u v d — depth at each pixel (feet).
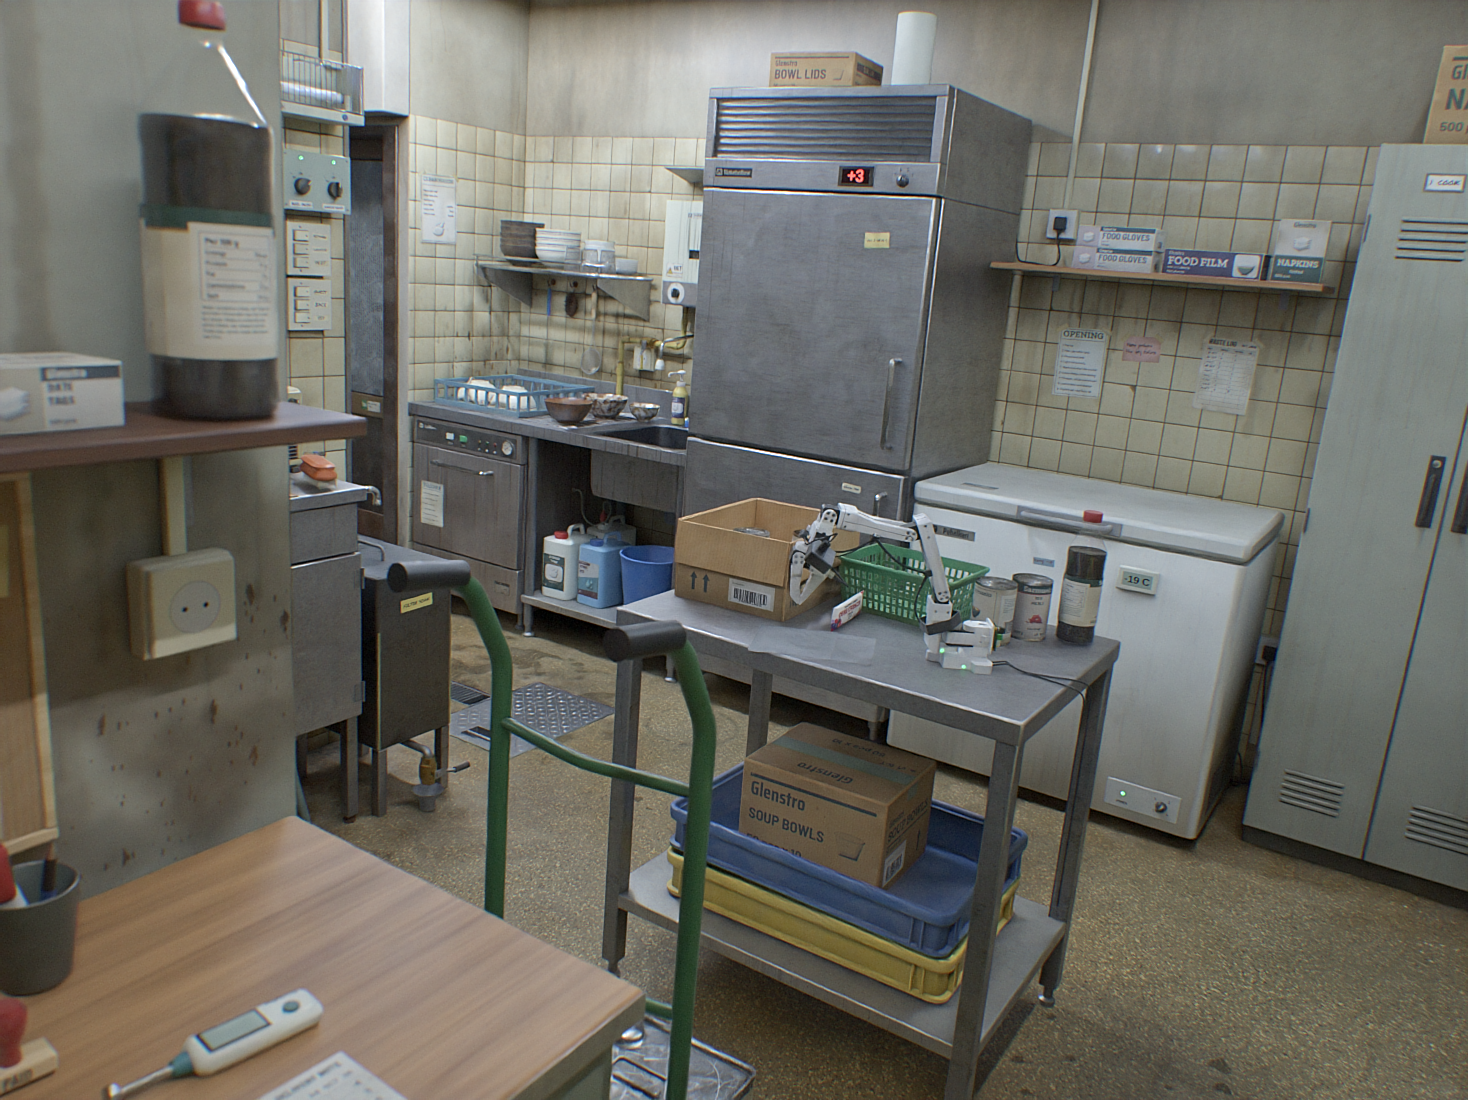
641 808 9.850
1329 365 10.430
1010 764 5.646
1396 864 9.356
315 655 8.502
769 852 6.843
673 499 12.478
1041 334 11.827
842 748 7.384
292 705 4.018
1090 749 7.094
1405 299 8.663
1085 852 9.695
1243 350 10.799
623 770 4.035
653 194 14.176
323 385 9.784
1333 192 10.186
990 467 11.712
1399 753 9.207
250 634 3.816
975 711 5.686
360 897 3.549
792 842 7.047
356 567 8.660
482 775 10.227
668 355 14.467
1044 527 10.044
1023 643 6.800
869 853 6.772
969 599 7.075
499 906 4.597
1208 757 9.582
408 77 13.395
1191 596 9.407
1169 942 8.444
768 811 7.100
